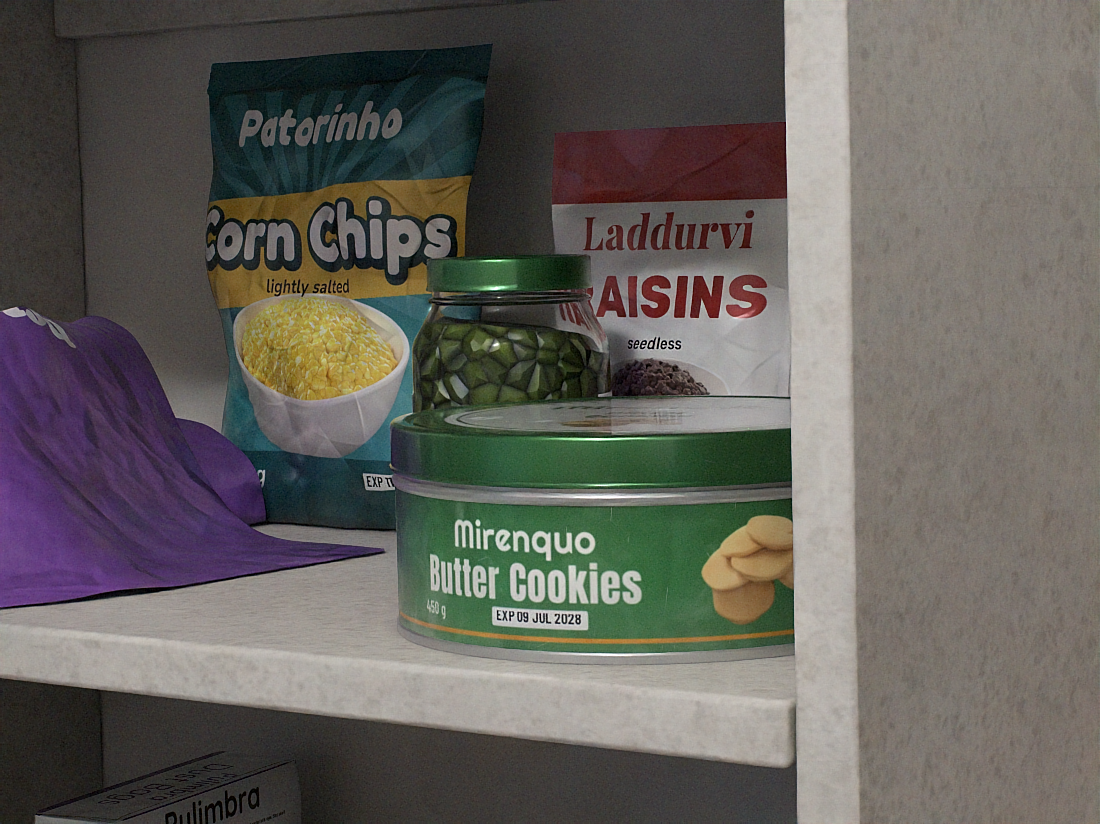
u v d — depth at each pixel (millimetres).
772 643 880
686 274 1136
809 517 795
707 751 818
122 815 1237
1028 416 893
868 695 798
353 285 1246
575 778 1313
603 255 1168
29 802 1452
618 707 836
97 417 1196
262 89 1306
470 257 1113
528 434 878
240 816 1313
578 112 1282
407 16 1337
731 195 1134
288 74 1305
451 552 901
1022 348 888
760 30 1221
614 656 872
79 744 1484
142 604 1036
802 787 804
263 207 1285
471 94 1226
